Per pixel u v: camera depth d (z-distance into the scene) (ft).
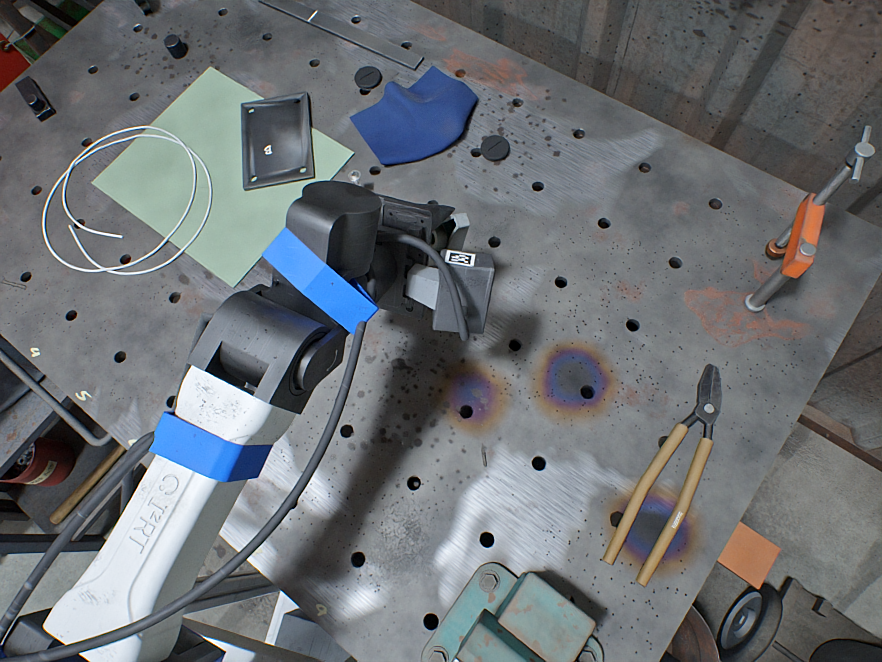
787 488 4.707
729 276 2.262
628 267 2.315
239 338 1.220
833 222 2.297
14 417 3.706
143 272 2.507
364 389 2.245
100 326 2.450
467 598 1.917
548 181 2.485
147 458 2.233
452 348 2.268
